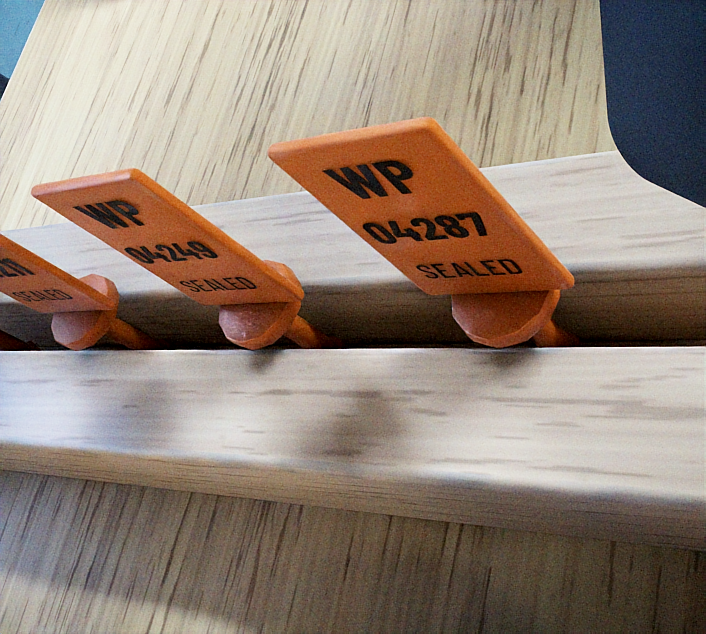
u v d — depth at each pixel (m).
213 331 0.229
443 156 0.119
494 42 0.235
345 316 0.199
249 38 0.296
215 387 0.192
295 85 0.272
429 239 0.140
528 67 0.225
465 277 0.150
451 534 0.182
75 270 0.238
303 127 0.262
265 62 0.285
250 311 0.184
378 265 0.182
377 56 0.258
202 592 0.210
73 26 0.367
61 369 0.223
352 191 0.132
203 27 0.314
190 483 0.212
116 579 0.226
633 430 0.139
